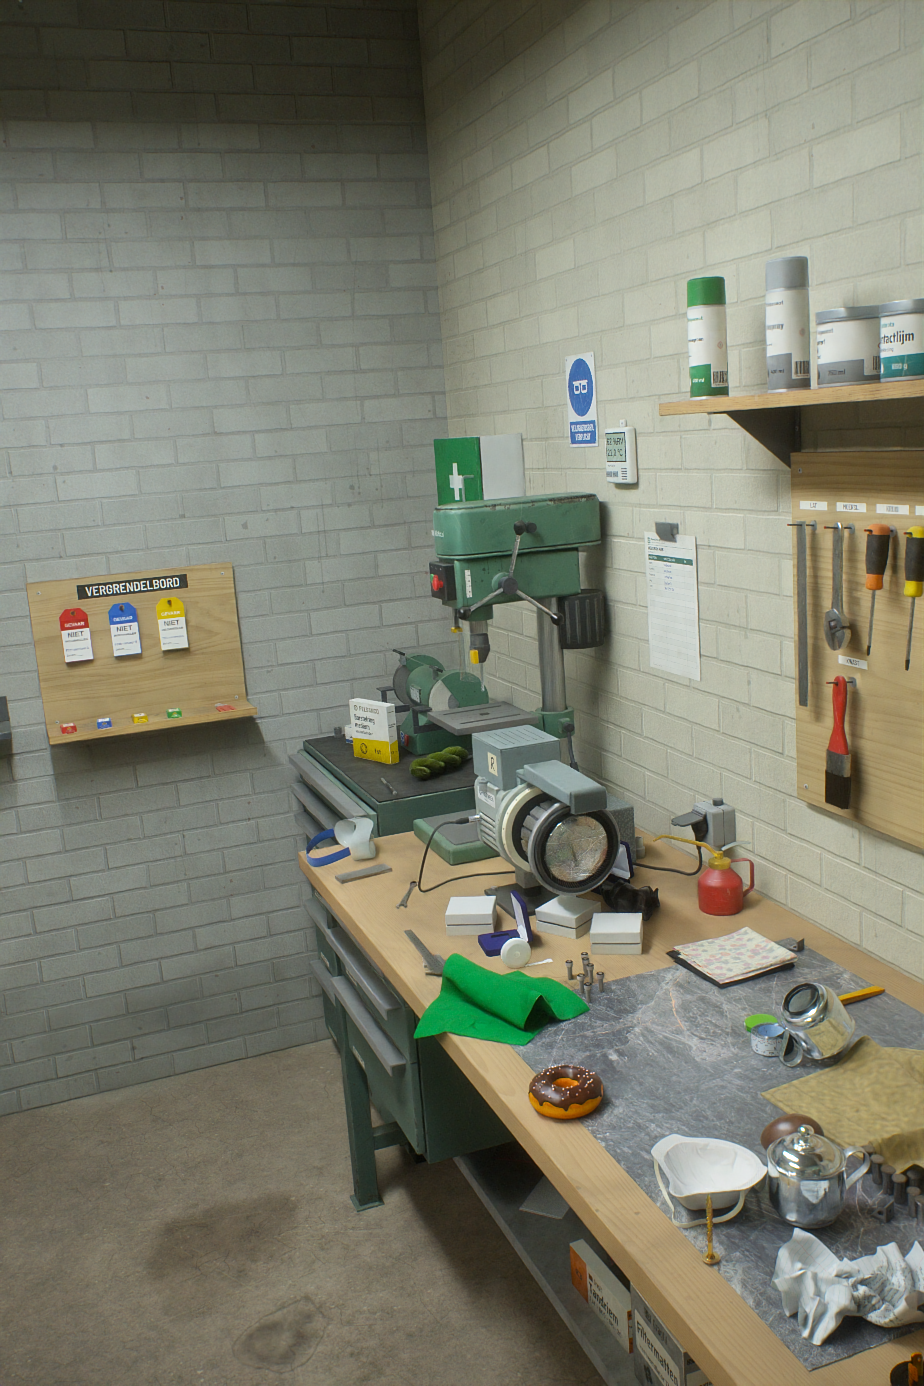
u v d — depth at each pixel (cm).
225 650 363.4
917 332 167.6
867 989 204.1
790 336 193.7
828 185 201.6
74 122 328.6
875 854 214.1
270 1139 342.5
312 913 369.1
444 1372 253.0
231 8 337.5
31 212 328.5
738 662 245.9
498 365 335.8
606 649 299.0
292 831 381.6
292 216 352.0
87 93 328.6
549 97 287.1
